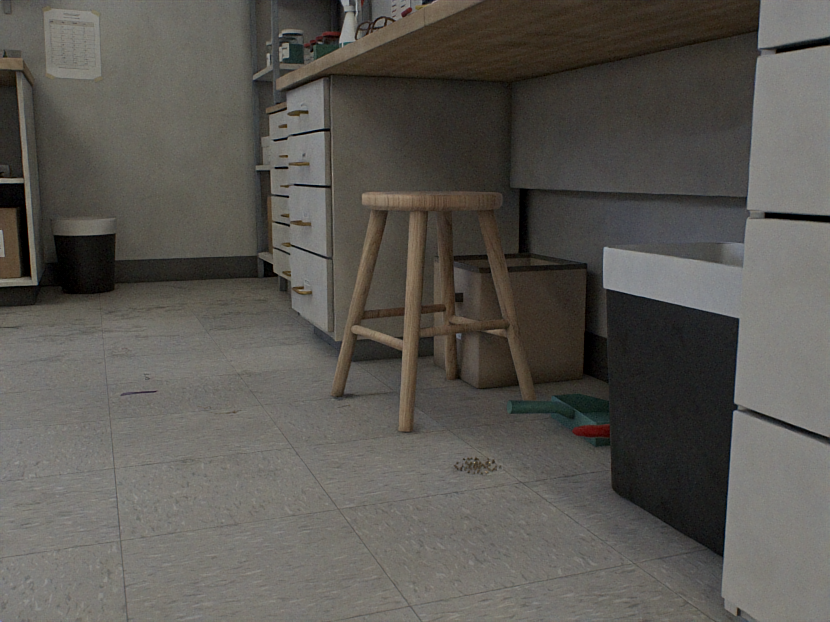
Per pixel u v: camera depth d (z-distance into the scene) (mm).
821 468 704
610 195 1976
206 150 3849
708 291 1063
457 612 963
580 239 2110
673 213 1766
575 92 1970
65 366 2176
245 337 2559
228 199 3919
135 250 3809
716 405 1075
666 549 1125
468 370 1996
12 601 987
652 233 1837
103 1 3602
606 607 975
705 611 966
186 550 1120
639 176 1760
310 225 2301
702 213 1683
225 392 1922
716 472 1089
